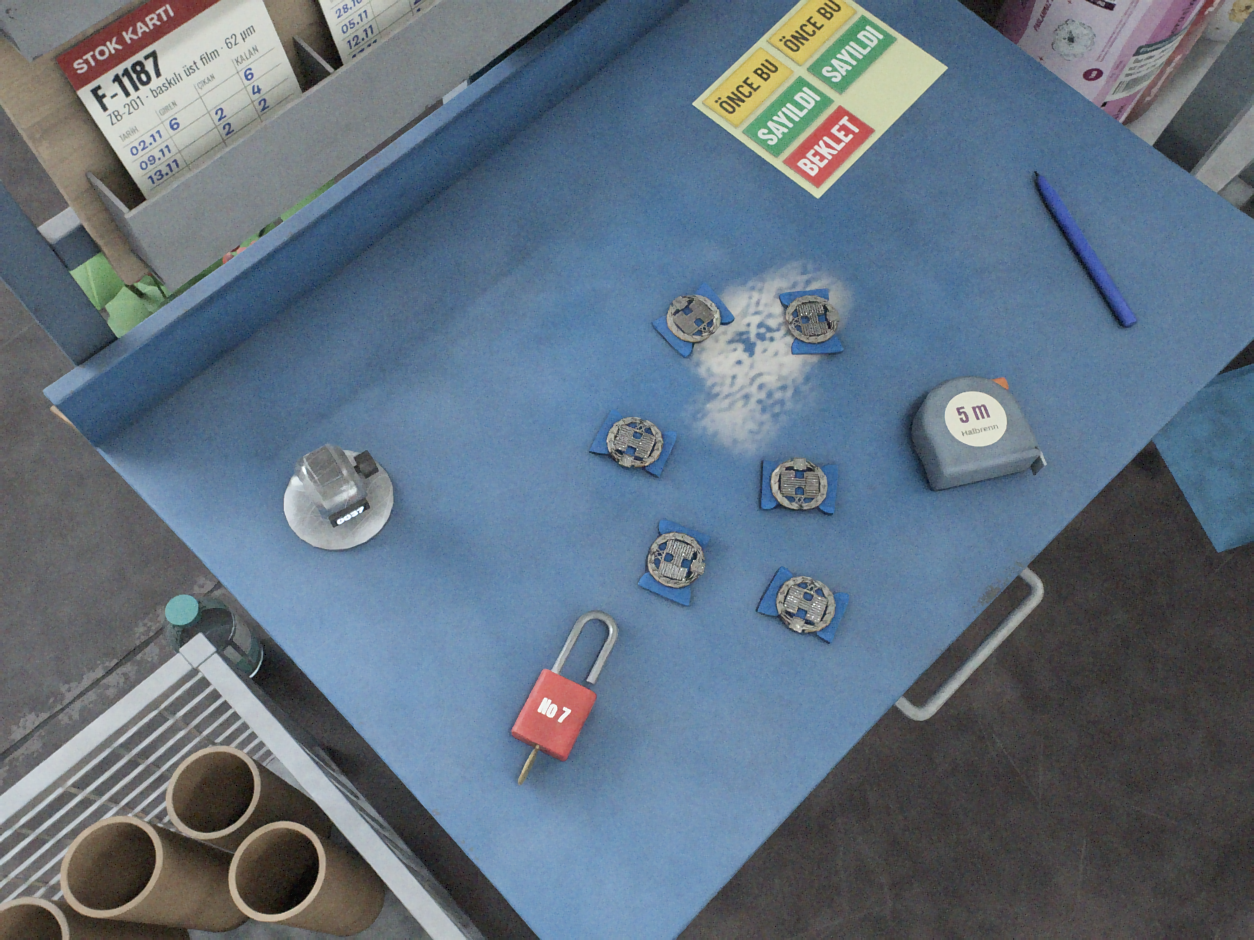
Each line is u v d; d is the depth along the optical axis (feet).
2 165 6.856
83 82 2.045
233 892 3.921
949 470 2.727
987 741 5.930
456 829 2.521
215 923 4.839
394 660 2.640
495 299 2.967
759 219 3.078
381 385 2.873
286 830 4.063
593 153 3.129
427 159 2.911
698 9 3.303
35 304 2.408
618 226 3.055
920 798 5.821
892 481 2.835
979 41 3.297
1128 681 6.066
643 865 2.509
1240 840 5.824
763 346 2.950
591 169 3.112
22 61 1.959
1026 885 5.706
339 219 2.822
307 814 4.831
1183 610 6.208
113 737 3.821
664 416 2.873
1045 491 2.841
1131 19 3.472
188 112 2.209
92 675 5.882
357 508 2.629
